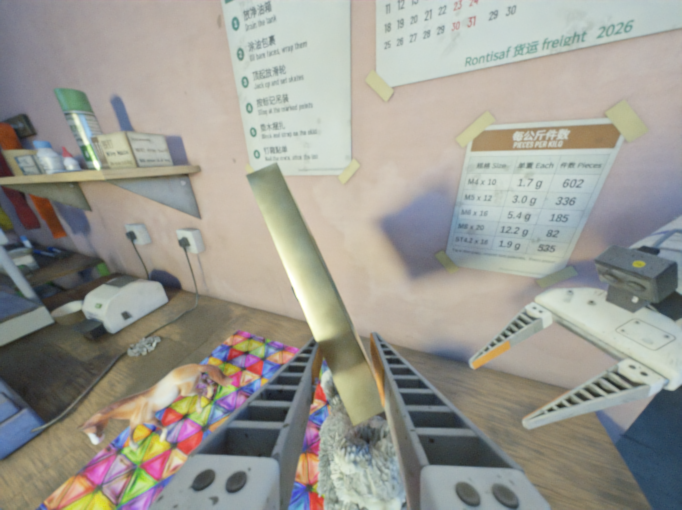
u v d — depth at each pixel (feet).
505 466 0.168
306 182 1.892
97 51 2.243
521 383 1.747
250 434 0.206
